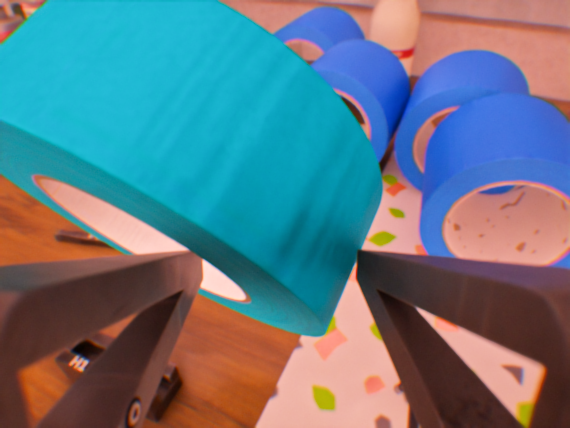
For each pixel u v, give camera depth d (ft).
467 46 1.864
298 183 0.291
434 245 0.919
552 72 1.776
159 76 0.260
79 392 0.247
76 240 1.076
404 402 0.741
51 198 0.452
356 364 0.801
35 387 0.773
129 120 0.246
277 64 0.291
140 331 0.293
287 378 0.780
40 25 0.292
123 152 0.239
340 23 1.527
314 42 1.436
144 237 0.556
